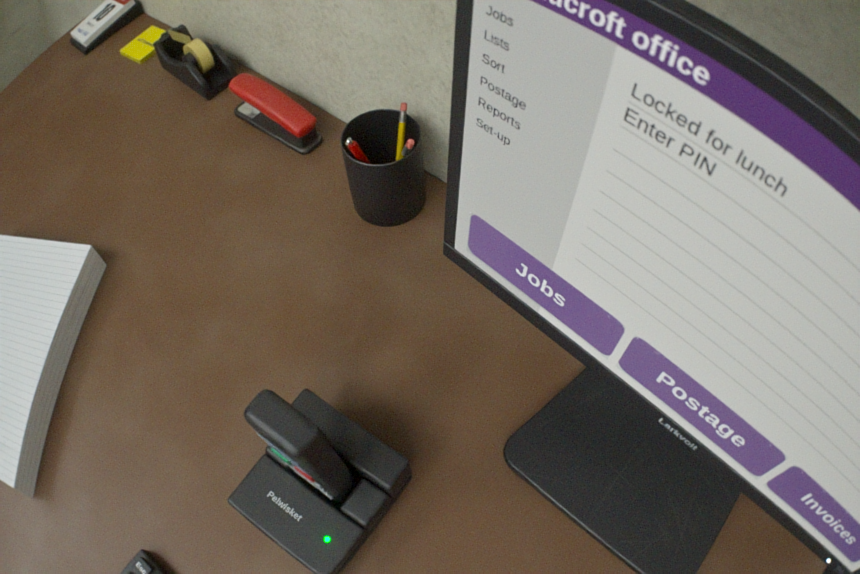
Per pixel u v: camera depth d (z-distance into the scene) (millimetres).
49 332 534
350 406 537
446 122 596
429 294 597
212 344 572
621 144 287
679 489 473
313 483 407
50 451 506
